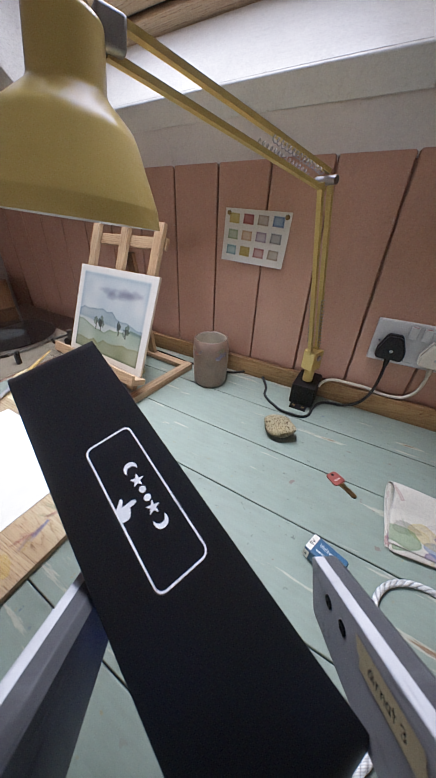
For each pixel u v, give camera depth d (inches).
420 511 15.37
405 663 2.06
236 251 25.27
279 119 18.05
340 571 3.17
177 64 9.37
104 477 3.57
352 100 15.64
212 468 18.58
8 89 7.08
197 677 2.48
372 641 2.26
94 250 26.88
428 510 15.33
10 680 2.03
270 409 24.44
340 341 24.04
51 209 7.22
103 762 8.45
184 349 33.02
